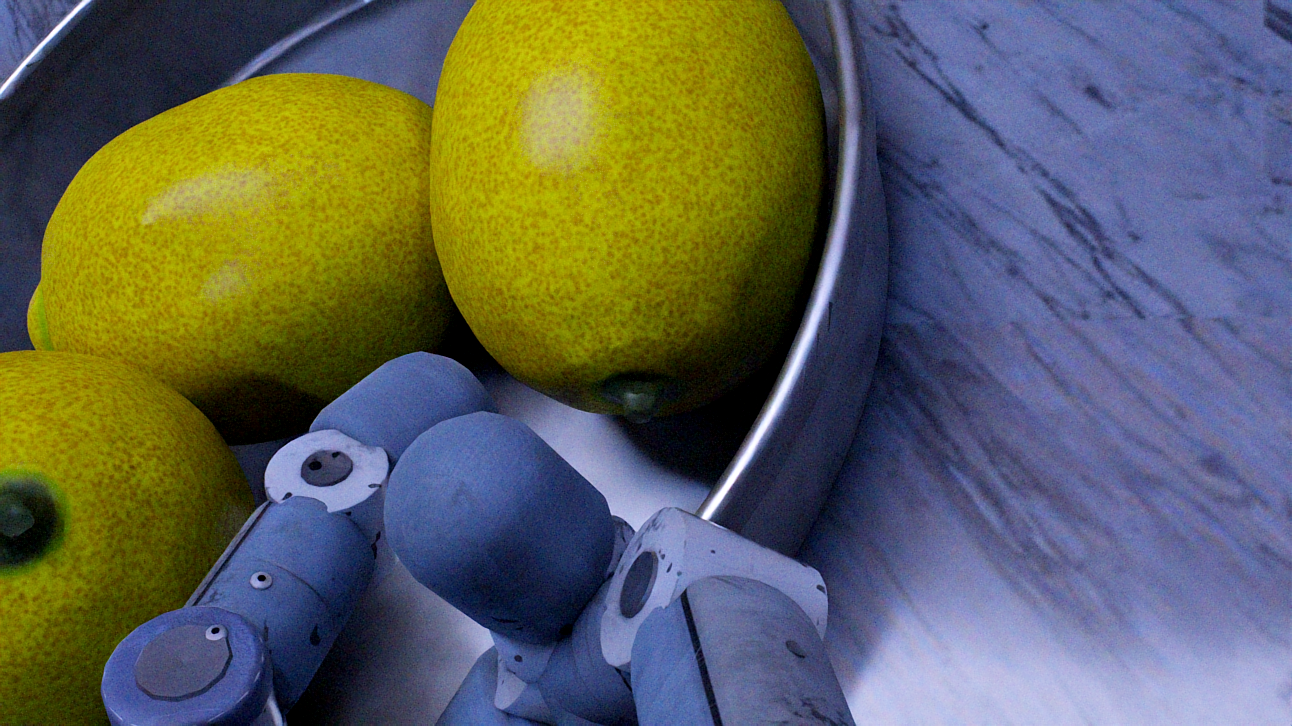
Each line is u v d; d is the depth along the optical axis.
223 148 0.248
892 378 0.252
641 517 0.258
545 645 0.156
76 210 0.255
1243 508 0.217
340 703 0.265
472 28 0.233
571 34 0.219
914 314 0.256
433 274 0.259
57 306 0.258
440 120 0.232
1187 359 0.232
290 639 0.159
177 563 0.215
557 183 0.213
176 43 0.357
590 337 0.218
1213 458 0.222
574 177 0.213
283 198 0.244
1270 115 0.247
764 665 0.120
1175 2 0.266
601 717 0.154
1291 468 0.217
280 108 0.253
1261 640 0.207
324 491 0.174
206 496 0.222
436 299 0.262
